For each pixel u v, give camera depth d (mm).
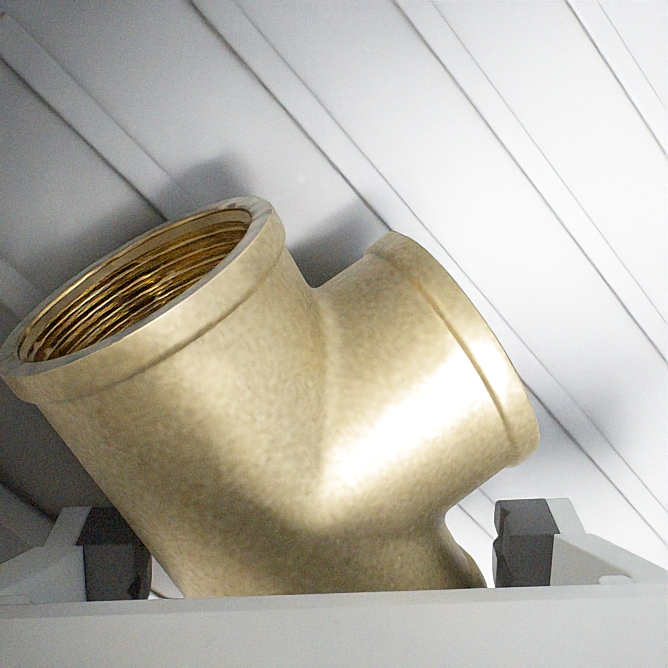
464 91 213
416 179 214
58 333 177
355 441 169
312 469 166
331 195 206
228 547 165
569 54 224
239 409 157
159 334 147
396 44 205
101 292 183
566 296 239
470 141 218
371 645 139
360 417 169
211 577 169
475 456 181
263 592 170
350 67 202
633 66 230
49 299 179
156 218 191
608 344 248
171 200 190
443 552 192
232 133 194
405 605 148
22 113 177
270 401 159
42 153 180
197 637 138
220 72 190
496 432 181
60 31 176
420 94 210
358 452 169
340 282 184
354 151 205
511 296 232
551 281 236
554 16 220
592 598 153
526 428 183
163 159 189
